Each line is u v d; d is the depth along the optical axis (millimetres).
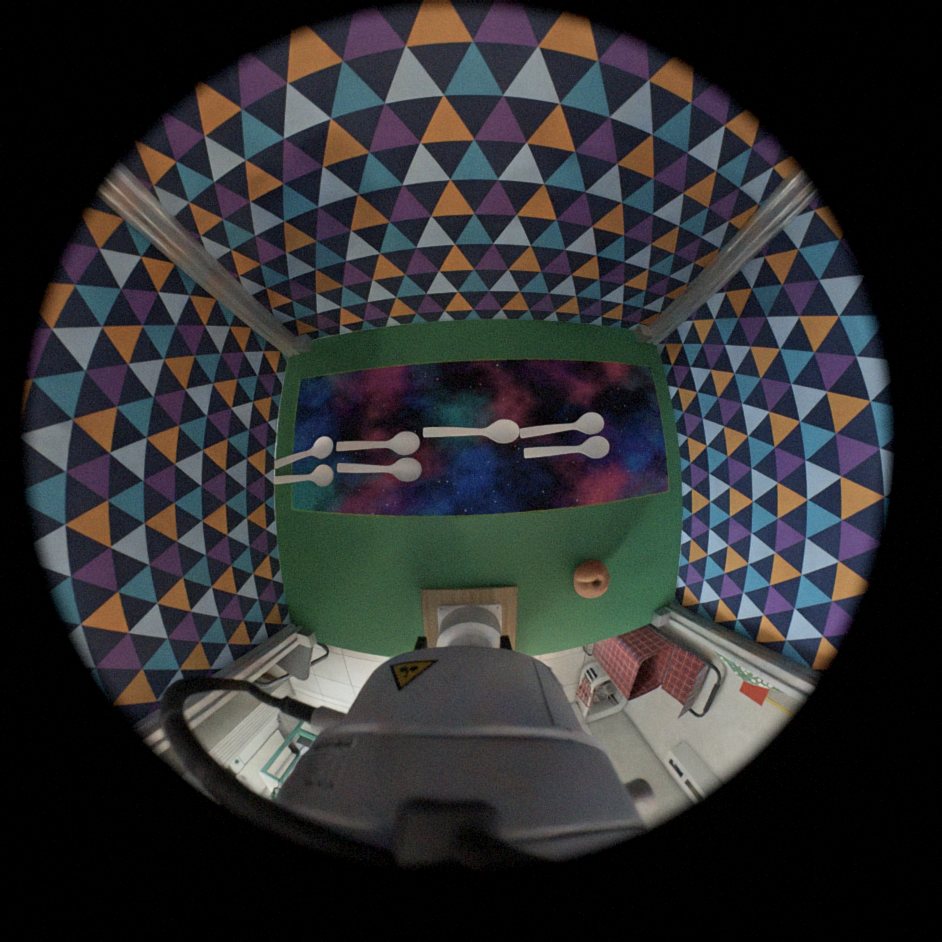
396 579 472
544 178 205
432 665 59
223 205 148
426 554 480
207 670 156
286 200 193
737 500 283
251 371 437
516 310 531
